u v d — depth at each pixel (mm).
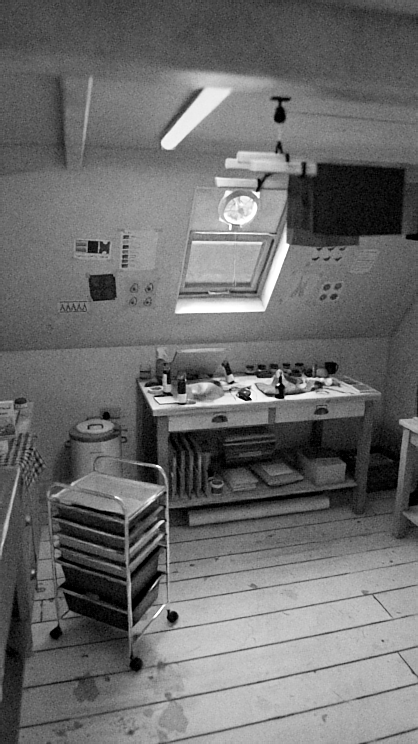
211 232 3139
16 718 1721
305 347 3994
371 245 3285
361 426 3412
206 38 932
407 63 1037
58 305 3195
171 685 2116
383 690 2087
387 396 4242
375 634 2409
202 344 3780
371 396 3309
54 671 2177
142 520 2344
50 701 2024
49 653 2277
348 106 1693
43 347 3484
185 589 2741
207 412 3081
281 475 3484
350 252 3302
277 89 1050
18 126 1995
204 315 3532
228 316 3587
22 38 858
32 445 2318
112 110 1774
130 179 2588
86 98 1306
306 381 3515
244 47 952
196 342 3754
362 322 3936
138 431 3809
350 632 2424
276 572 2894
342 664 2234
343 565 2958
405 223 1869
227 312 3545
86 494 2242
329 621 2500
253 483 3403
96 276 3064
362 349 4125
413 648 2316
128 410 3753
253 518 3486
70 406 3640
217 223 3105
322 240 1934
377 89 1041
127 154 2475
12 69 929
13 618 2213
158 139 2251
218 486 3296
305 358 4015
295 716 1968
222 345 3820
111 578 2157
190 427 3076
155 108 1749
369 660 2250
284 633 2420
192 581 2810
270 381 3594
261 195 2998
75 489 2108
